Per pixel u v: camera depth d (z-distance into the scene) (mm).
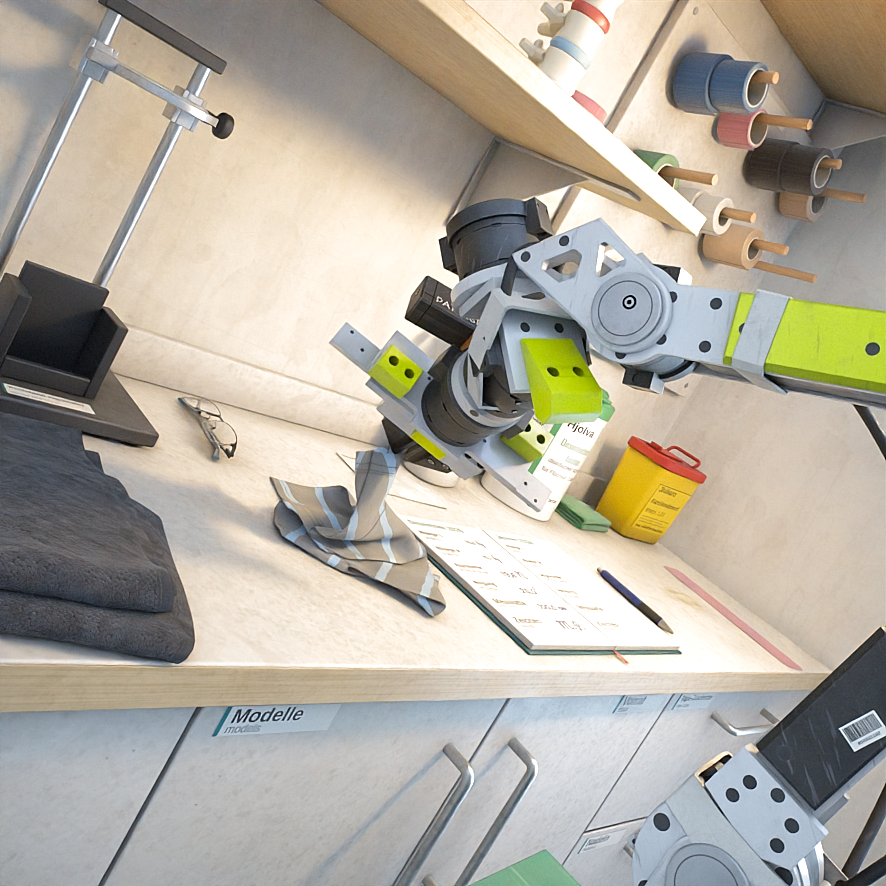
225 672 507
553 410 507
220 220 884
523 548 1022
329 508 827
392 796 715
